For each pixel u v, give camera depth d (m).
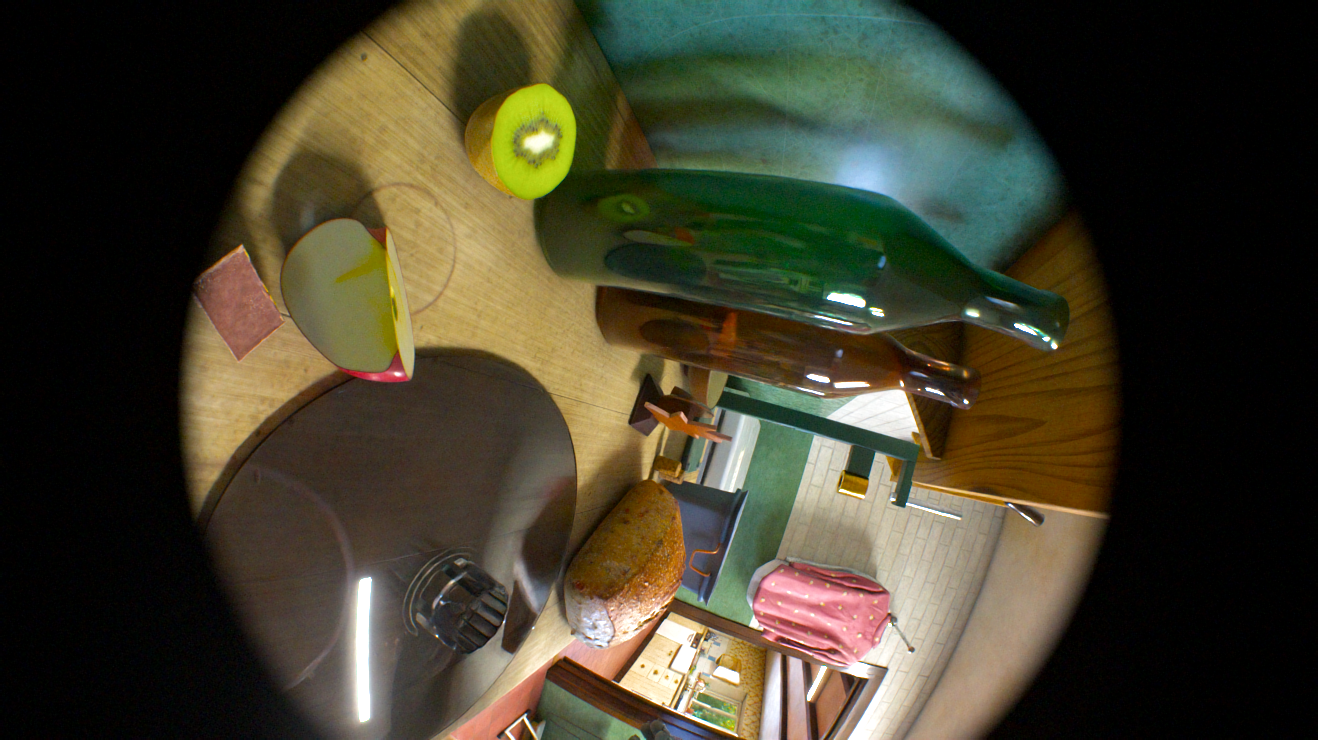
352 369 0.084
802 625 1.585
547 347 0.244
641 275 0.343
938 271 0.307
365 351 0.086
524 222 0.190
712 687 5.288
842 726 1.535
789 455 1.916
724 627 1.874
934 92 0.137
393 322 0.092
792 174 0.268
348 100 0.082
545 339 0.239
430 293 0.150
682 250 0.421
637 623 0.360
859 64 0.145
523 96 0.116
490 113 0.111
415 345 0.150
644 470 0.508
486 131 0.114
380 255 0.095
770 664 5.635
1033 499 0.165
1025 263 0.213
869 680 1.548
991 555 1.442
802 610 1.591
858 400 1.028
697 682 5.122
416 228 0.132
